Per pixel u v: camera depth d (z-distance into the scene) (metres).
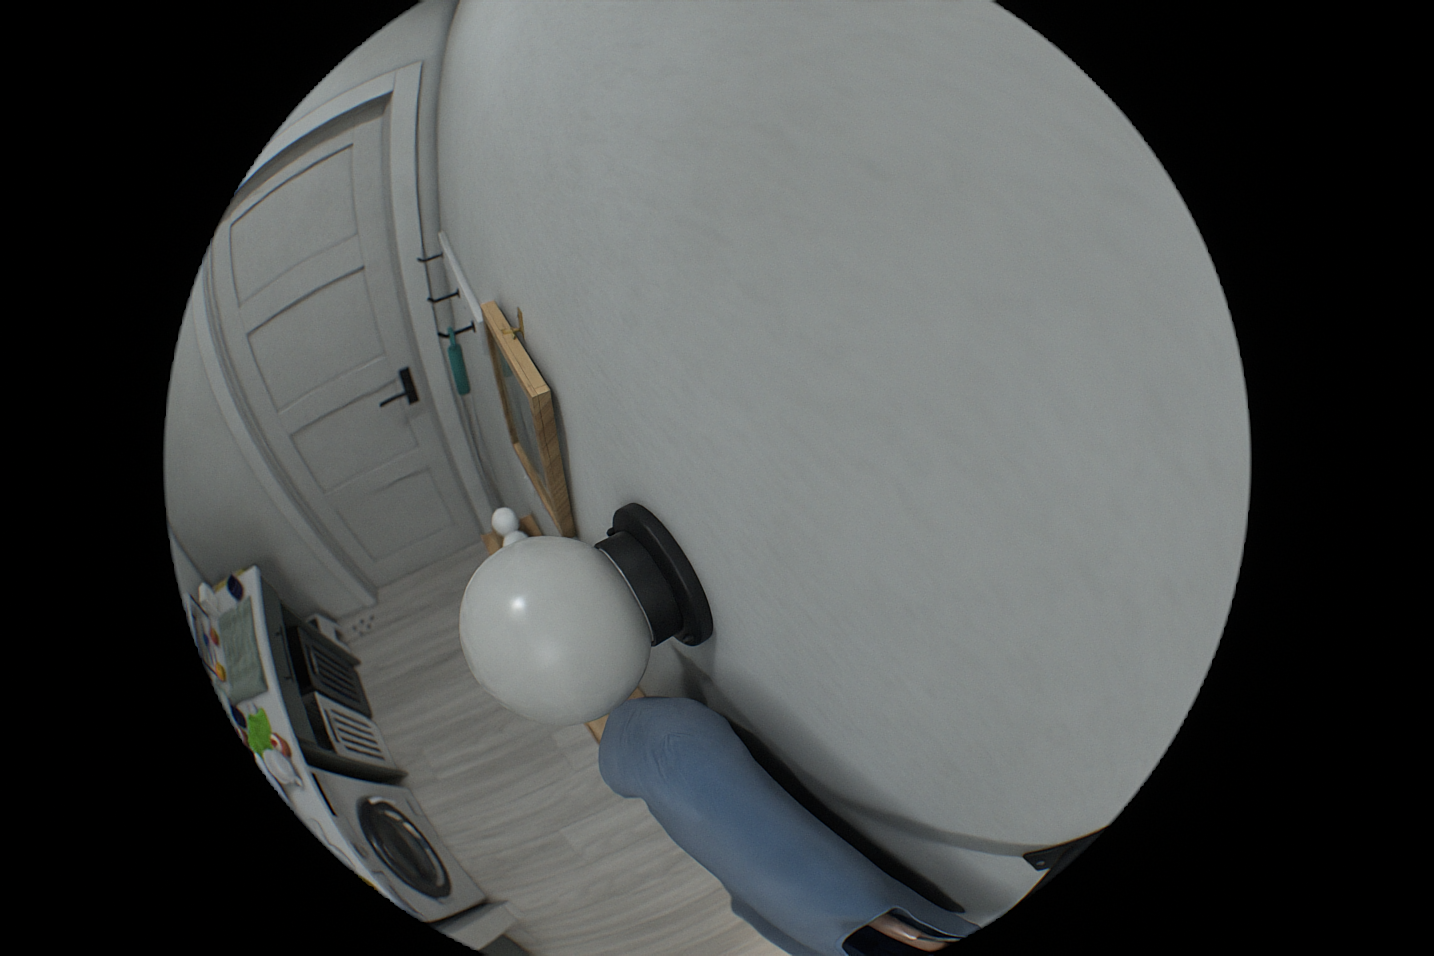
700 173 0.152
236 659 0.542
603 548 0.331
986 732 0.133
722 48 0.109
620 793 0.335
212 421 0.609
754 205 0.140
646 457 0.301
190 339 0.375
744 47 0.102
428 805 1.108
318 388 0.990
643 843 1.239
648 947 0.827
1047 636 0.102
